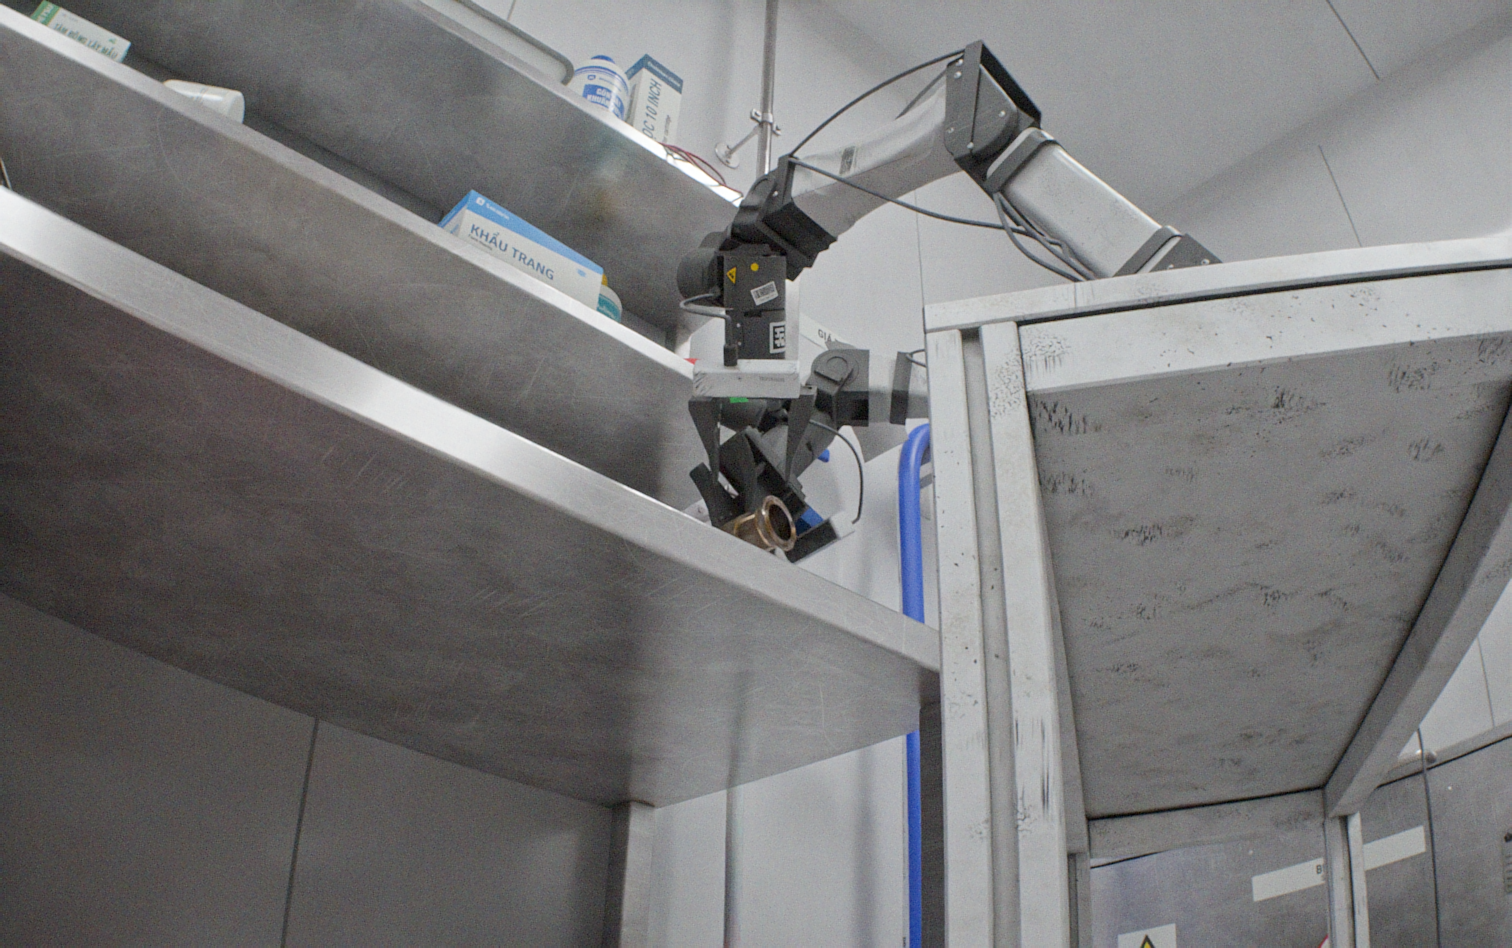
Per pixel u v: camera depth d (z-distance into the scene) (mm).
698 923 1362
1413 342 397
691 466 1440
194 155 980
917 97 946
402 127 1359
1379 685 808
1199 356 426
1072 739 794
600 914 1273
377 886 1100
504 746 1153
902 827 1559
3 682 889
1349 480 552
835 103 2413
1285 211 2680
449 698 1038
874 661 914
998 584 410
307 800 1085
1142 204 2984
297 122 1343
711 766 1172
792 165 996
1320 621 704
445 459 678
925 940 886
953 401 449
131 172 993
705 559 794
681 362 1285
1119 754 940
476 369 1279
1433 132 2336
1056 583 664
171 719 1012
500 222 1206
